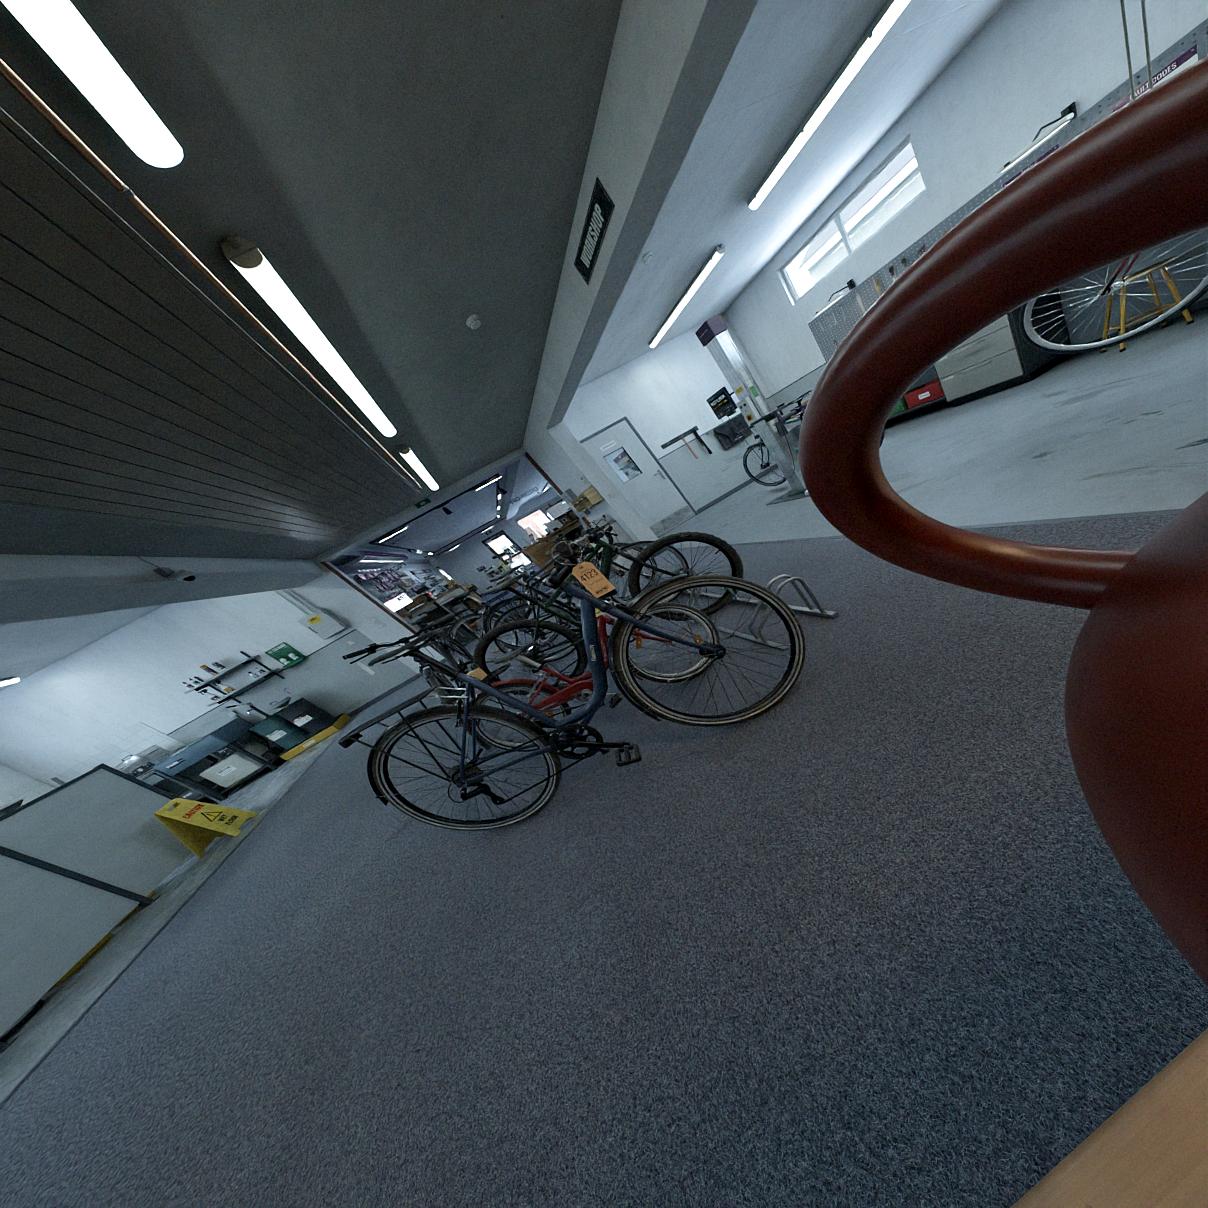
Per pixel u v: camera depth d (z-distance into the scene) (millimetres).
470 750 2237
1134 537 1158
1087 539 1249
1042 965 546
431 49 923
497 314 2052
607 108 1262
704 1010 686
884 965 624
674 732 1434
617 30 1091
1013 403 2917
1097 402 2163
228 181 954
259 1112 932
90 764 4639
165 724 4747
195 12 705
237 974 1460
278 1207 744
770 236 3747
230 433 1534
